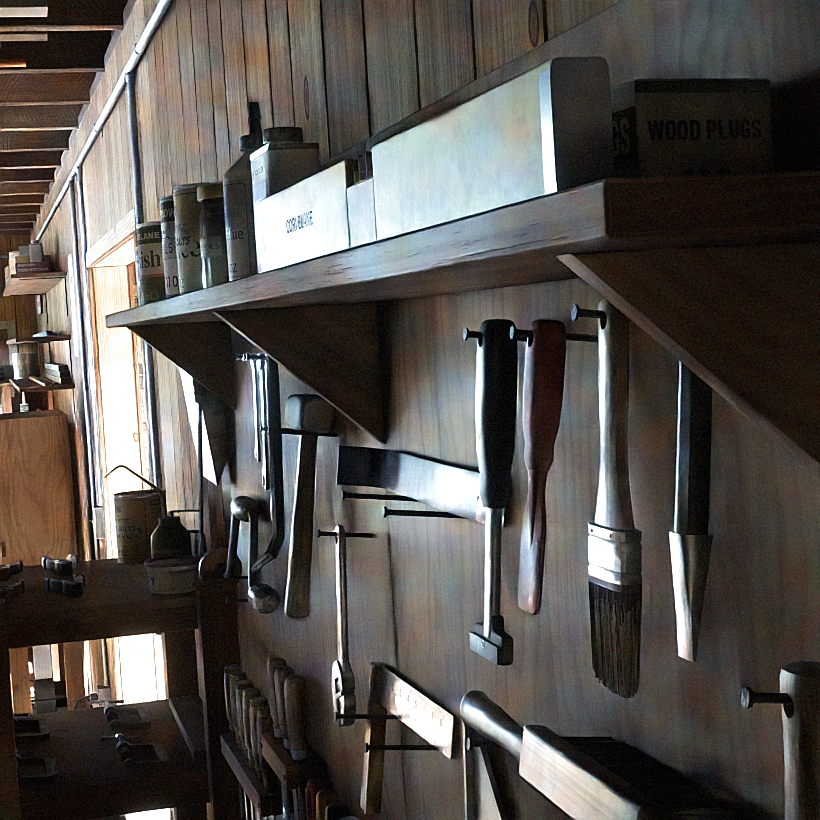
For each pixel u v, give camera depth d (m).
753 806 0.848
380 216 0.861
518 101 0.646
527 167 0.642
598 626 0.916
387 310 1.527
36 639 2.636
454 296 1.310
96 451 5.684
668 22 0.880
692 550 0.788
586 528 1.057
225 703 2.683
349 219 0.926
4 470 6.267
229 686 2.516
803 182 0.530
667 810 0.860
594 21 0.981
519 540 1.193
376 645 1.673
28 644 2.633
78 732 3.041
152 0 3.298
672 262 0.617
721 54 0.821
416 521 1.479
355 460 1.556
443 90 1.360
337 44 1.726
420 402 1.435
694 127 0.724
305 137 1.922
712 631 0.881
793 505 0.782
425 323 1.400
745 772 0.854
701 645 0.897
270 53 2.098
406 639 1.547
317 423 1.756
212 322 2.474
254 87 2.230
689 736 0.921
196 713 3.052
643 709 0.985
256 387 2.086
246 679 2.471
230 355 2.483
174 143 3.121
